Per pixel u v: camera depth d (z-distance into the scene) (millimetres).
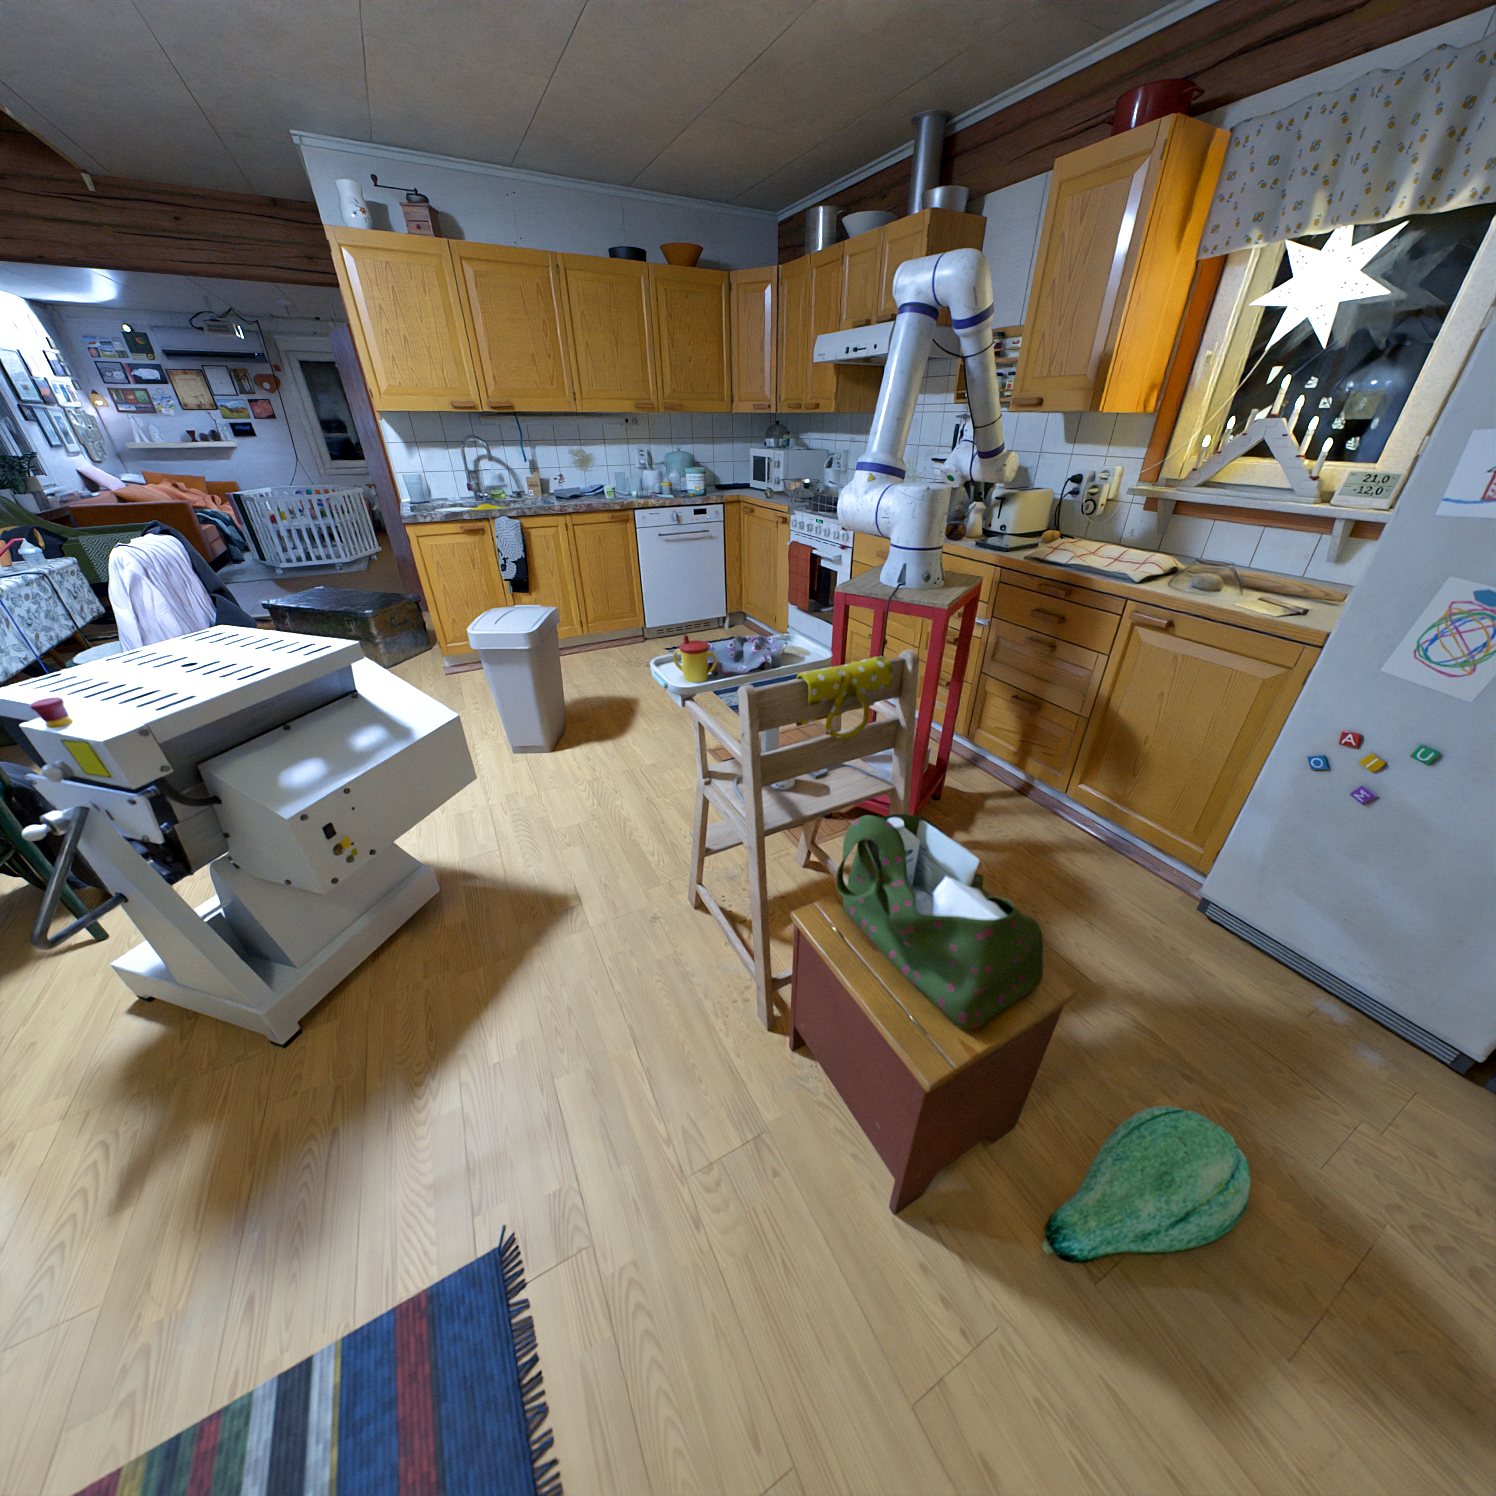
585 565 3519
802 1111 1291
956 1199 1147
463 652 3401
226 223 3385
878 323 2750
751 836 1238
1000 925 895
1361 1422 894
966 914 936
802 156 2865
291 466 7099
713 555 3879
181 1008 1511
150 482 6136
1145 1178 1035
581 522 3399
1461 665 1169
